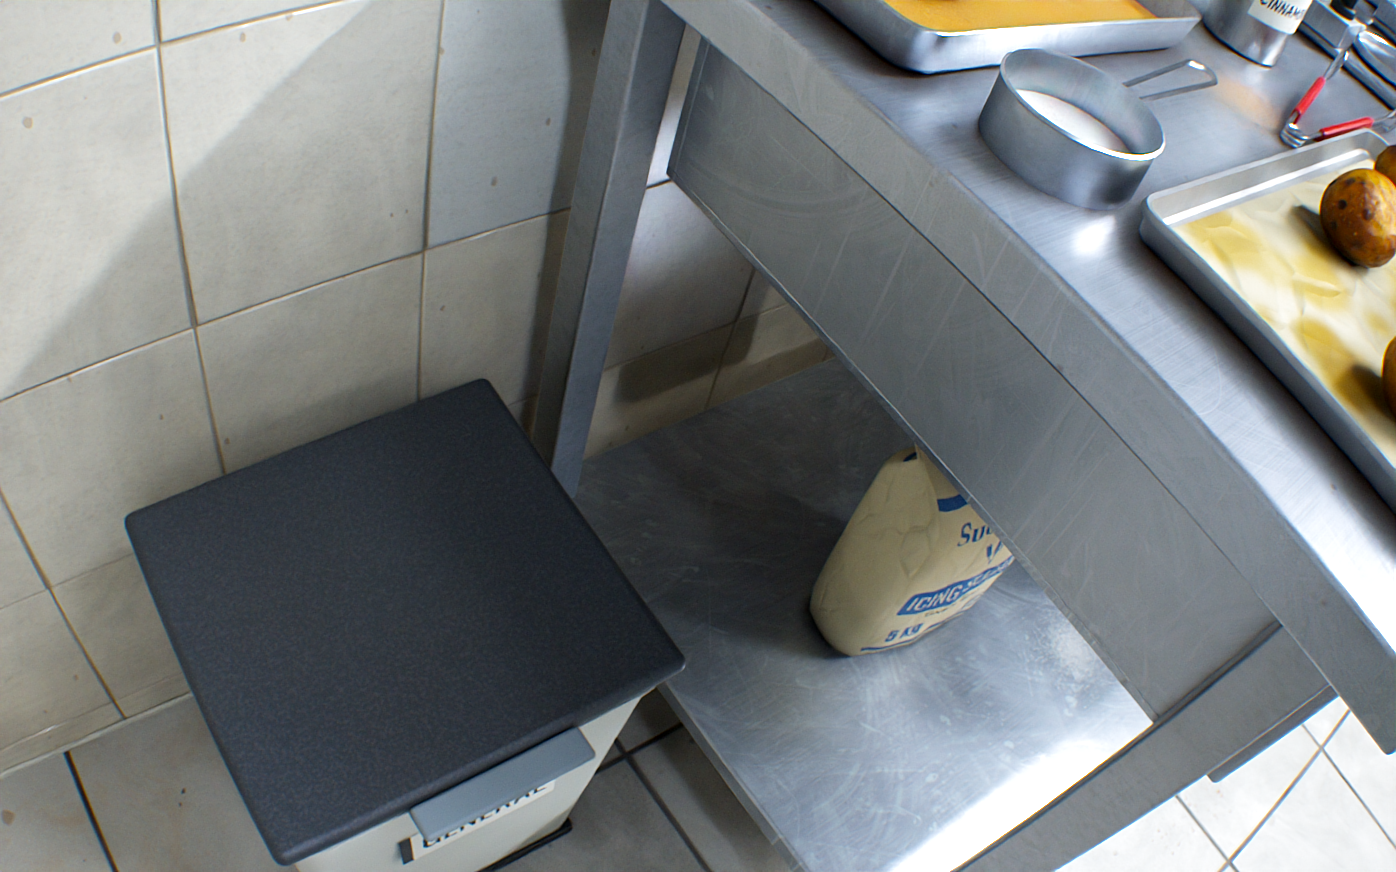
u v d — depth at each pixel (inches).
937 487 34.65
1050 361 18.41
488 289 36.96
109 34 20.85
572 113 32.79
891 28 20.16
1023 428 23.45
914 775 39.60
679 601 42.43
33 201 22.70
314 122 26.94
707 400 53.35
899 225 24.40
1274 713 17.73
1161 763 20.64
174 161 24.88
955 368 24.59
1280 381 17.44
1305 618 15.37
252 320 31.00
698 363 49.85
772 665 41.47
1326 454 16.52
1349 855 50.81
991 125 19.65
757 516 45.85
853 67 20.57
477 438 34.89
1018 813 39.31
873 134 19.93
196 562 29.71
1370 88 29.72
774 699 40.55
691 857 45.18
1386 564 15.17
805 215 27.00
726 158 28.76
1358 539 15.37
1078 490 22.68
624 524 44.16
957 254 19.34
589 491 44.81
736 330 49.61
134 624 38.13
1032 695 42.94
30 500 29.86
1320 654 15.27
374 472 33.18
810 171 26.22
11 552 30.80
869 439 49.98
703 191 30.18
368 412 37.97
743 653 41.55
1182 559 20.78
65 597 34.26
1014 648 44.27
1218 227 19.99
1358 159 25.09
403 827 29.46
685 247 42.17
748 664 41.29
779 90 21.62
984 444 24.66
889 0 22.05
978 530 35.58
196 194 26.15
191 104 23.93
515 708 29.34
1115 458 21.50
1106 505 22.13
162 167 24.76
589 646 31.09
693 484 46.19
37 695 37.12
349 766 27.10
